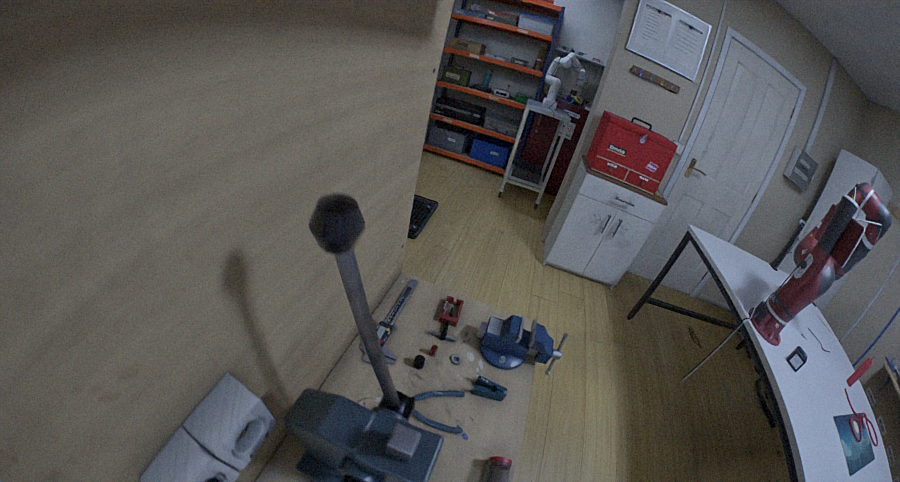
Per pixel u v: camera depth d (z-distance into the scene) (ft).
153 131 0.324
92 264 0.247
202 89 0.393
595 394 4.101
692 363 4.820
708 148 5.255
